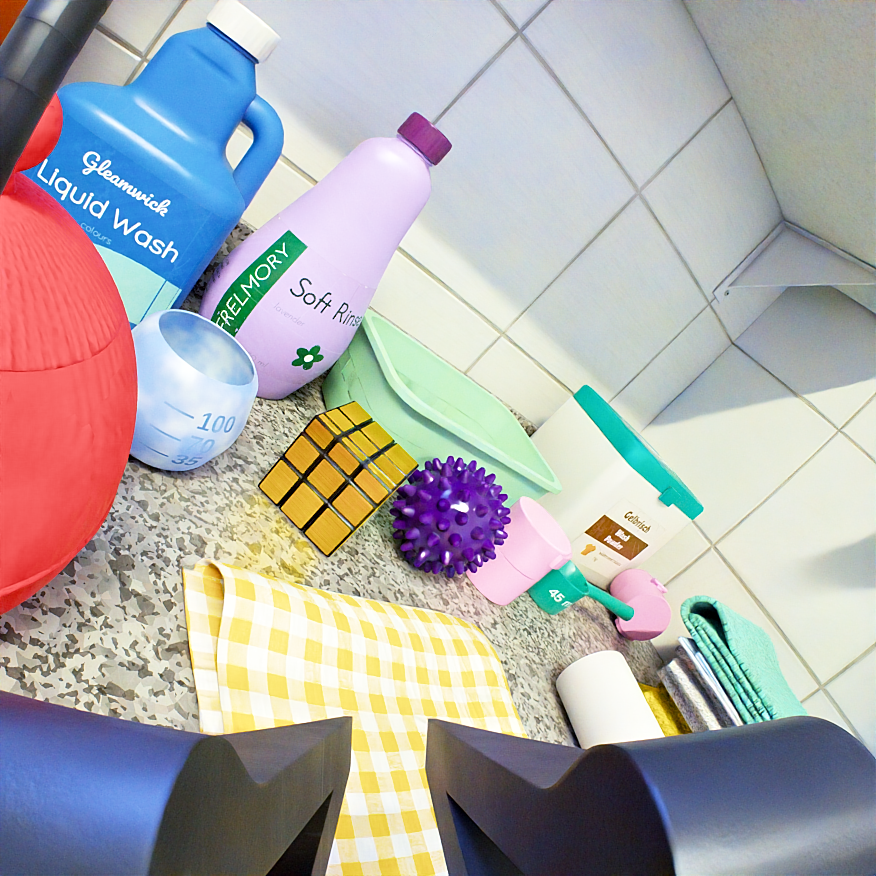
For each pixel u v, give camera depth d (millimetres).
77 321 103
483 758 61
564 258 522
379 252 337
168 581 205
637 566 599
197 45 232
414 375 499
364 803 186
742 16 340
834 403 557
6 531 92
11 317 87
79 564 178
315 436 280
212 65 240
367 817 182
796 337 619
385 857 173
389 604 289
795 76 351
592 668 337
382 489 278
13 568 98
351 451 278
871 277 483
